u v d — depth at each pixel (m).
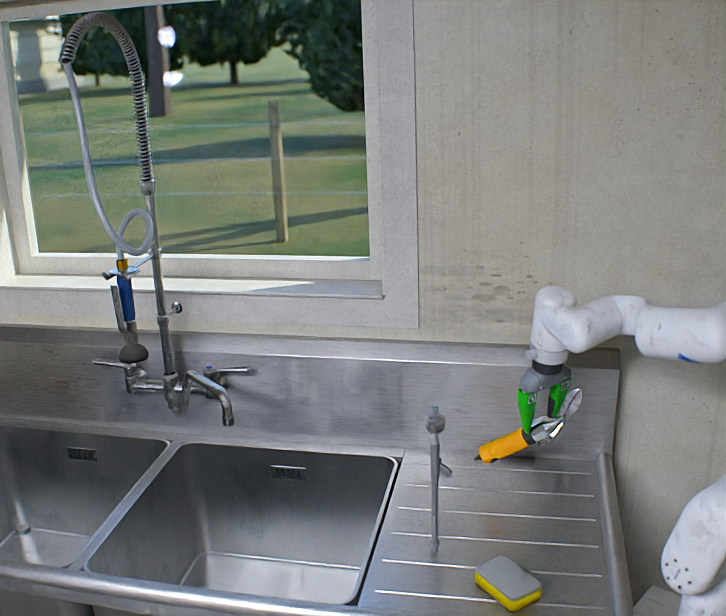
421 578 1.440
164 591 1.397
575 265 1.711
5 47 1.910
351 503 1.919
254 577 1.955
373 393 1.855
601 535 1.531
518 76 1.604
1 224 2.017
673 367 1.741
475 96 1.636
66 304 1.996
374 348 1.836
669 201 1.625
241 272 1.977
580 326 1.391
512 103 1.625
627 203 1.645
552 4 1.543
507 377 1.775
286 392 1.900
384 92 1.665
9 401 2.084
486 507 1.647
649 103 1.568
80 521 2.116
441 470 1.793
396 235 1.765
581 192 1.657
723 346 1.184
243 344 1.897
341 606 1.345
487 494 1.692
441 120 1.666
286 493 1.947
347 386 1.862
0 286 2.002
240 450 1.933
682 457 1.807
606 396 1.743
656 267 1.676
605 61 1.559
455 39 1.605
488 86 1.623
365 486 1.895
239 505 1.987
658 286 1.689
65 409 2.052
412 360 1.809
